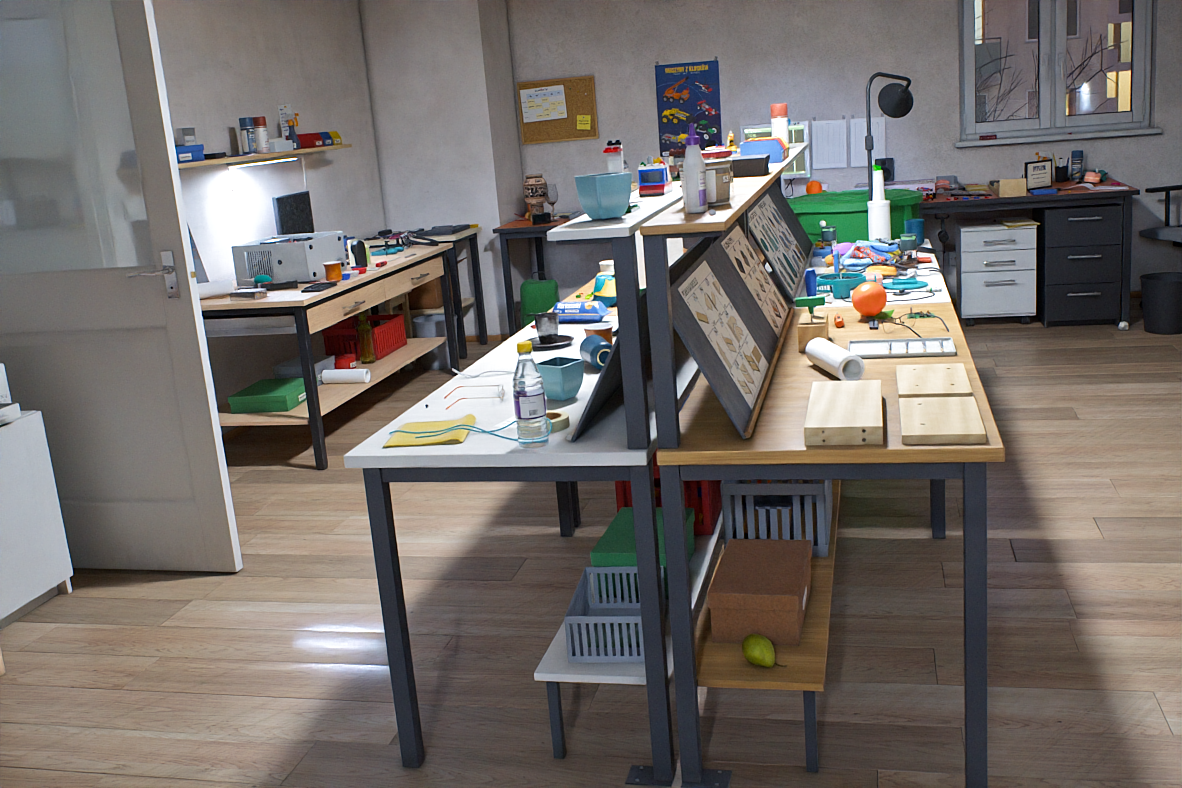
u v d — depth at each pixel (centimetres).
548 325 335.4
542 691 291.6
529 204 770.4
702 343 238.4
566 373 270.9
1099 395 508.6
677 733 266.8
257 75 596.0
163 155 356.2
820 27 715.2
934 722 262.0
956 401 238.4
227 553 386.3
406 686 257.1
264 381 543.0
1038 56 703.5
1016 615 310.0
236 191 573.7
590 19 746.1
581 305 368.7
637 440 230.5
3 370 364.4
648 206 257.1
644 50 743.1
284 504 456.3
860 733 260.2
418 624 336.8
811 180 738.8
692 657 239.9
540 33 755.7
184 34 533.2
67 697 310.0
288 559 397.1
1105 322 645.0
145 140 356.4
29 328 384.1
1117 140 692.0
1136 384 520.7
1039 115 710.0
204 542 387.5
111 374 380.9
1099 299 637.1
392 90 725.9
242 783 261.6
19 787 267.6
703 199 231.5
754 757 254.5
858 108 721.7
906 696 274.1
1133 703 262.4
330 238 550.0
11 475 356.3
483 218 732.5
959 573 339.3
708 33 731.4
